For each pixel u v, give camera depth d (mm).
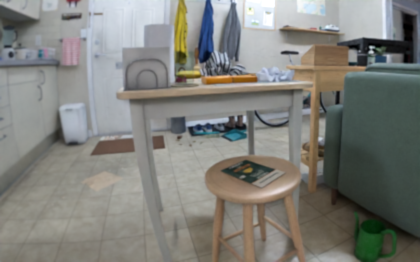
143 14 2399
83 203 1024
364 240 819
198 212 1165
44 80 1548
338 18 3953
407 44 2079
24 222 675
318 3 3696
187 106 723
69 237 726
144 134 645
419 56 4918
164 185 1414
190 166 1753
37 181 1079
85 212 951
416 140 784
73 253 644
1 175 781
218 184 656
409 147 810
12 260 436
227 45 2892
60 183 1153
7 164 873
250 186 658
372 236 800
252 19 3133
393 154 871
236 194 606
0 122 860
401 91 838
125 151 1900
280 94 901
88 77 2127
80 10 1985
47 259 543
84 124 2010
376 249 804
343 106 1125
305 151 1575
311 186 1415
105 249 741
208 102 759
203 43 2664
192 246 894
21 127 1132
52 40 1837
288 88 858
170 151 2032
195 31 2764
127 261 715
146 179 656
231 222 1106
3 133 882
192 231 999
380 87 925
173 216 1098
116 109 2347
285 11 3399
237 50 2963
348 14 3761
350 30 3757
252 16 3127
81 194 1106
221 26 2932
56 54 1885
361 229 843
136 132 631
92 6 2049
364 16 3474
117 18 2241
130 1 2295
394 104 870
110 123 2320
